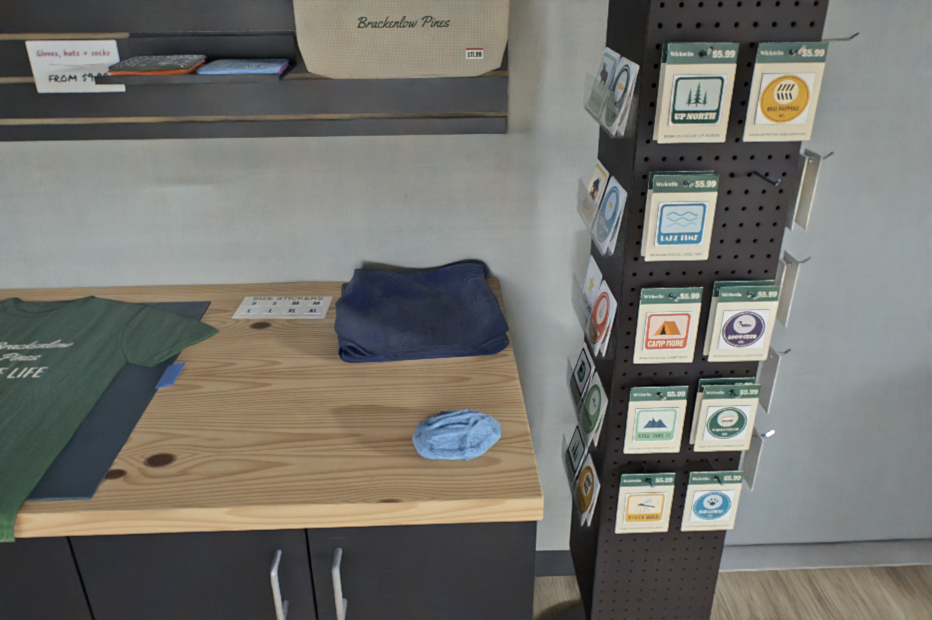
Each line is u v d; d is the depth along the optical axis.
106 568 1.036
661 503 1.272
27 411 1.148
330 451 1.066
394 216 1.554
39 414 1.141
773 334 1.804
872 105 1.569
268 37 1.370
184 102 1.418
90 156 1.475
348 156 1.495
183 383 1.235
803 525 2.077
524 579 1.076
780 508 2.046
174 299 1.530
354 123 1.448
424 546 1.041
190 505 0.965
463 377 1.246
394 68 1.286
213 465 1.039
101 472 1.021
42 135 1.435
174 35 1.371
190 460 1.050
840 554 2.070
